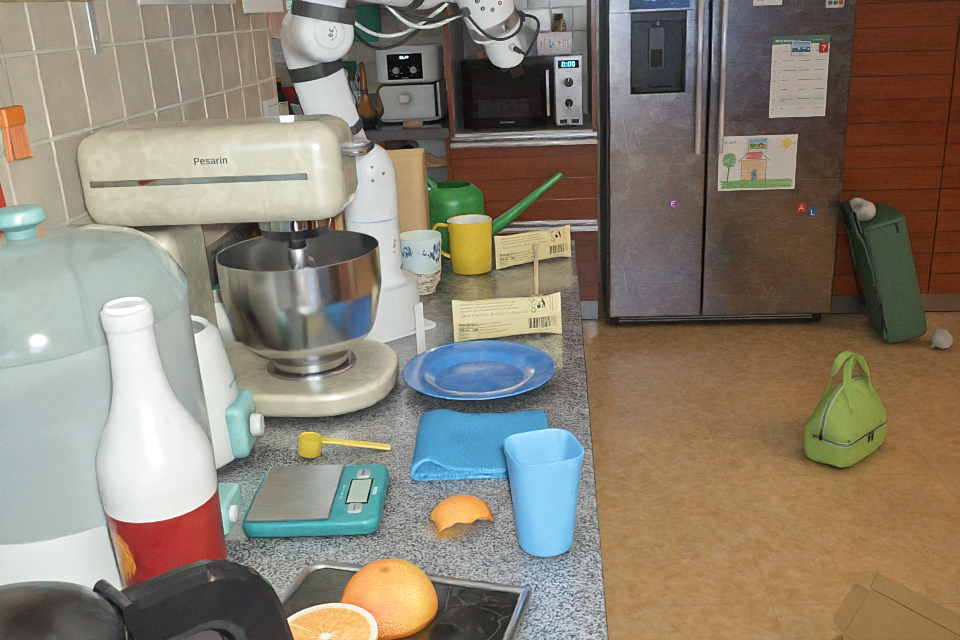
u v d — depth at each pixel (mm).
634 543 2322
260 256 1192
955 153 3554
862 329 3689
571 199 3735
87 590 395
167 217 1052
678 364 3434
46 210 1047
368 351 1201
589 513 863
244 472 974
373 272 1094
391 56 3760
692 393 3178
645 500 2518
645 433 2905
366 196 1290
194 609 417
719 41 3343
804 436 2682
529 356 1210
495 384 1155
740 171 3501
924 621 1800
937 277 3731
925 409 2965
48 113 1054
